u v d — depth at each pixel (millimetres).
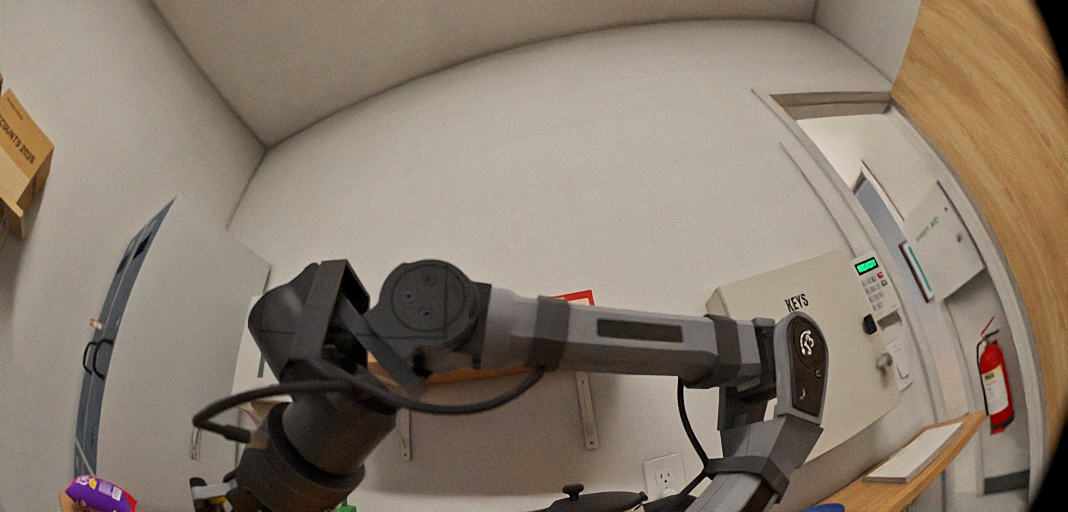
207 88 1194
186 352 592
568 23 1343
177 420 489
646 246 701
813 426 141
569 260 734
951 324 554
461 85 1333
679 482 430
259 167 1605
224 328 751
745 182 714
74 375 374
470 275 781
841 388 340
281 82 1370
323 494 133
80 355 426
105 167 620
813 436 139
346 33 1245
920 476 135
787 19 1160
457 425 596
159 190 928
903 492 141
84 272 512
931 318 1097
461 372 576
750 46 1056
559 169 894
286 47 1215
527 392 601
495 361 187
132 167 769
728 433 197
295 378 155
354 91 1528
